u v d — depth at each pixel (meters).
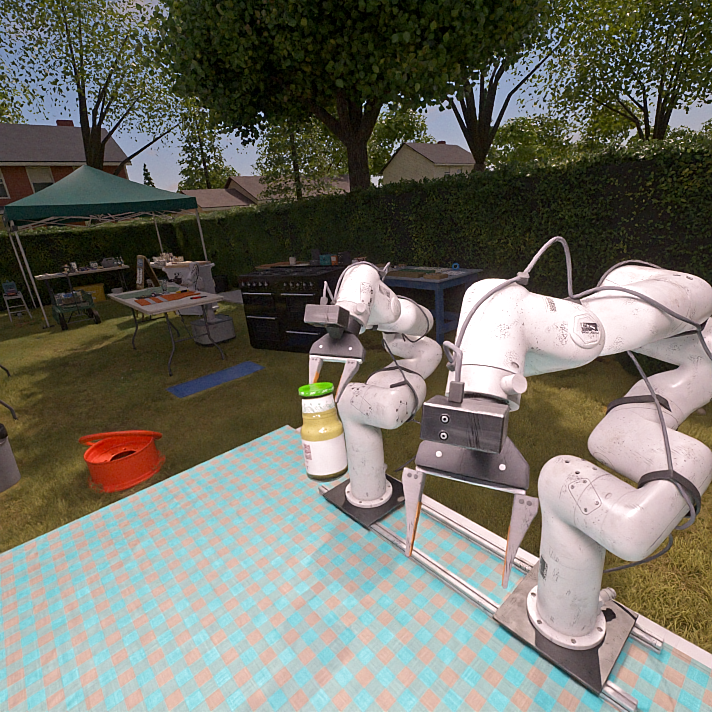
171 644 0.775
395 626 0.770
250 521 1.076
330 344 0.774
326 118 6.396
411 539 0.406
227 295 8.653
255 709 0.659
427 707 0.641
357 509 1.044
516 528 0.374
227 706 0.667
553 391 3.078
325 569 0.908
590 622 0.681
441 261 5.025
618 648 0.673
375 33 4.813
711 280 3.154
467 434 0.331
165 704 0.678
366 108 6.052
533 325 0.424
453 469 0.405
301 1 4.791
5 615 0.869
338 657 0.725
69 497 2.389
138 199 7.914
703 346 0.591
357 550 0.952
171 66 6.473
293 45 5.343
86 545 1.046
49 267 9.804
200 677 0.714
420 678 0.681
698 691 0.629
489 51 5.915
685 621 1.416
